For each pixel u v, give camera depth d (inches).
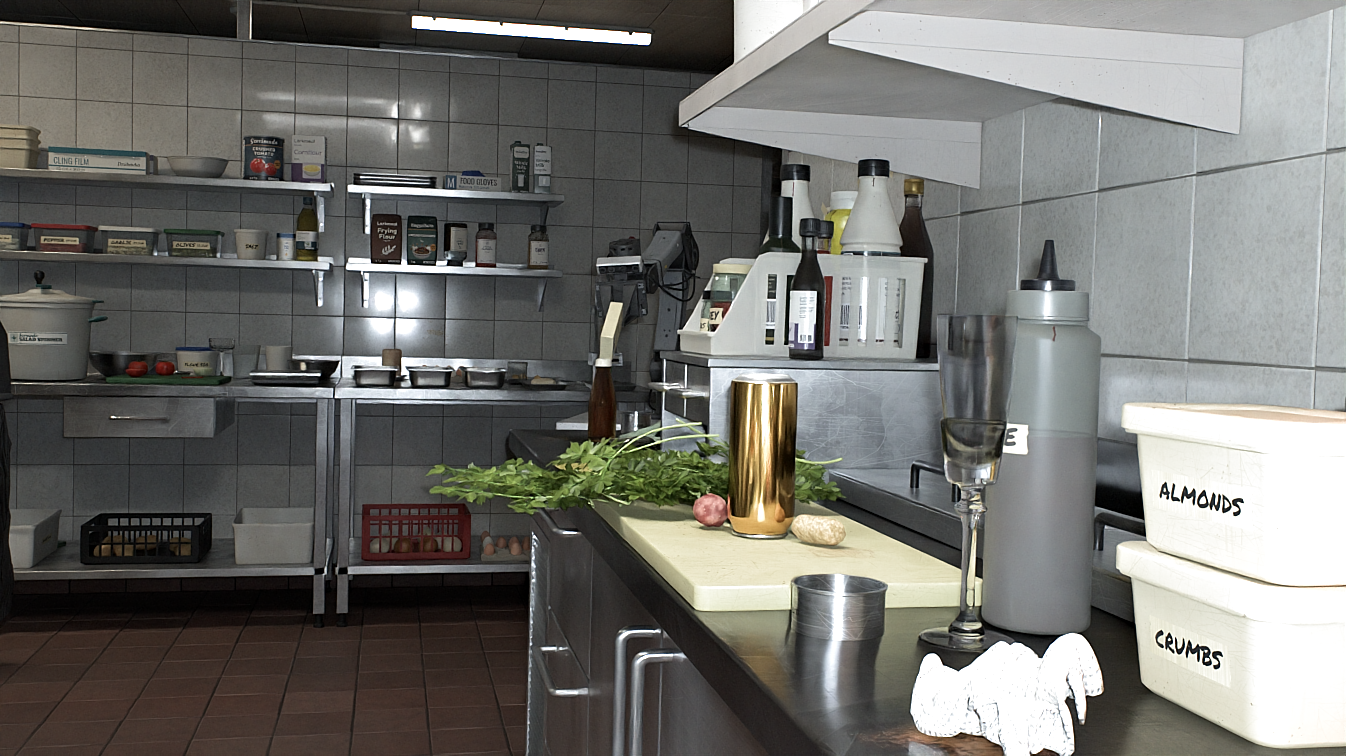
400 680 161.72
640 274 107.87
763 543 49.23
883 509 61.68
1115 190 62.87
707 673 38.52
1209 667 30.58
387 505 203.69
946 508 55.72
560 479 56.38
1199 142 56.43
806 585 40.21
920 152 76.35
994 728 28.19
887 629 39.36
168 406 181.02
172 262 194.72
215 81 206.02
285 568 185.91
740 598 41.22
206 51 205.56
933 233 83.86
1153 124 59.85
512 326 217.39
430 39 296.37
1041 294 39.07
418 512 204.83
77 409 178.61
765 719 32.58
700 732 46.96
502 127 215.61
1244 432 28.89
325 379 203.82
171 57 204.53
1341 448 28.05
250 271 208.35
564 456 55.88
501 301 216.82
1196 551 31.31
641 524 52.94
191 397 181.70
